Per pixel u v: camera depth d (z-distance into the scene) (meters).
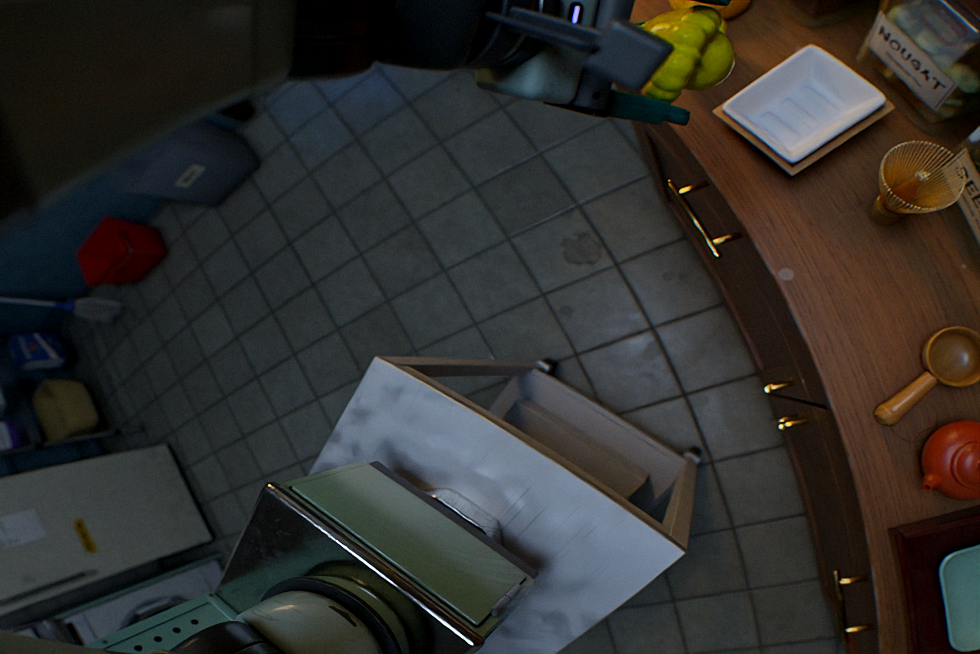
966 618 0.301
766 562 1.035
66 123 0.074
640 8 0.259
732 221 0.401
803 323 0.335
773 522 0.998
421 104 1.047
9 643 0.173
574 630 0.598
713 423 1.013
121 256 1.682
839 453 0.429
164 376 2.109
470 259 1.197
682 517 0.580
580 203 0.972
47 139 0.074
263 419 1.860
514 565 0.531
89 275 1.843
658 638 1.276
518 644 0.655
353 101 1.142
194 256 1.750
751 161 0.294
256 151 1.402
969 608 0.297
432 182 1.150
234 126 1.384
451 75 0.959
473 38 0.129
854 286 0.292
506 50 0.136
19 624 2.070
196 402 2.046
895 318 0.280
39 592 1.621
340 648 0.408
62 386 2.150
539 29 0.105
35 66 0.058
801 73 0.207
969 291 0.227
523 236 1.091
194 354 1.949
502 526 0.609
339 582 0.455
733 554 1.083
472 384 1.347
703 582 1.152
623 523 0.517
